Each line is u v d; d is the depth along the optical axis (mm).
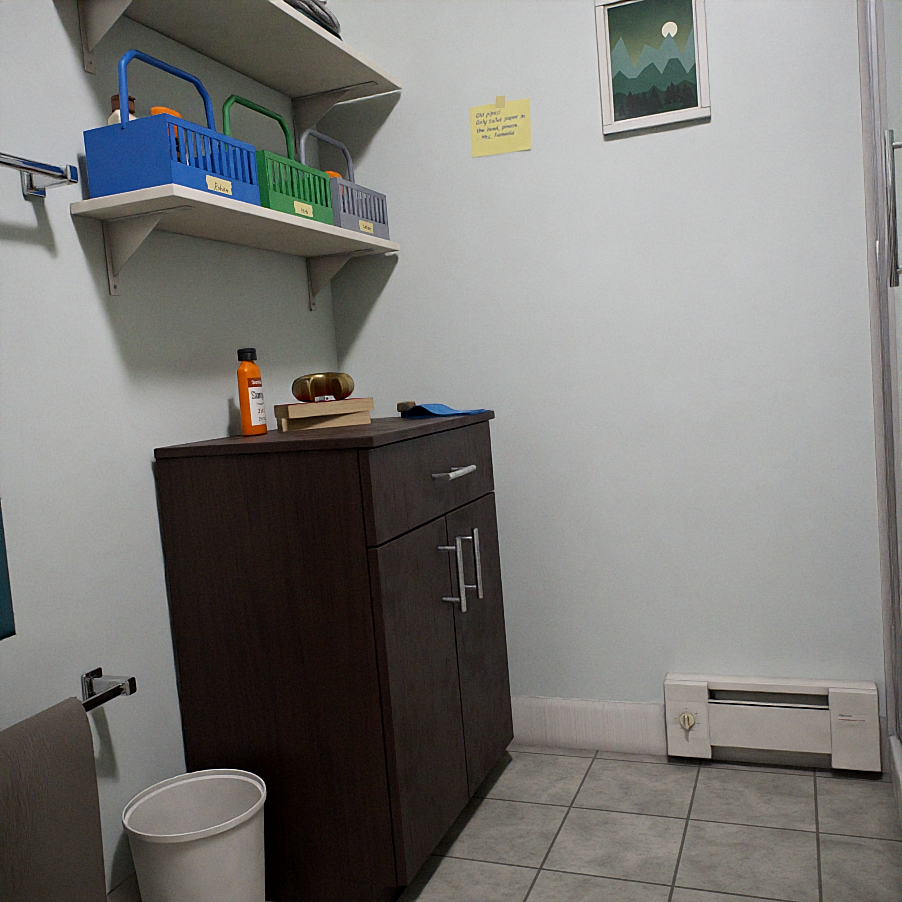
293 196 1840
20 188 1309
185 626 1551
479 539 1846
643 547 1970
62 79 1395
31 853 1147
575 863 1588
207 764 1566
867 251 1736
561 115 1933
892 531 1726
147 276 1559
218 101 1779
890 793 1743
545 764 1995
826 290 1781
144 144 1355
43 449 1327
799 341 1809
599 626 2026
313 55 1784
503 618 1968
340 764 1466
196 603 1537
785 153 1781
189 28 1604
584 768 1959
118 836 1433
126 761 1457
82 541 1390
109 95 1491
